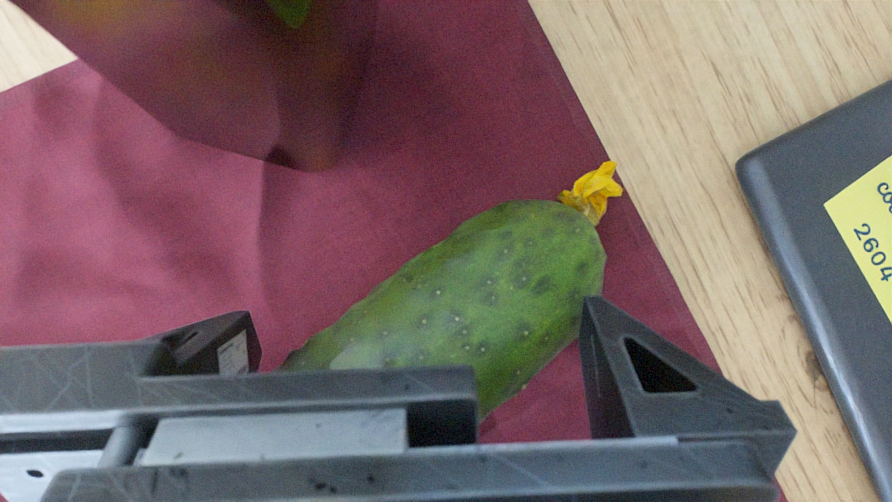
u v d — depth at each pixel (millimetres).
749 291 211
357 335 144
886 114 204
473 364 143
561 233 155
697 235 208
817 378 215
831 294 200
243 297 181
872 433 204
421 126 191
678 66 207
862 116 203
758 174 197
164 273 178
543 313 149
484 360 144
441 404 94
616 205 202
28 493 107
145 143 177
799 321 214
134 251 176
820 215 200
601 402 139
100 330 175
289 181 184
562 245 154
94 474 85
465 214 193
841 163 201
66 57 175
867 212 202
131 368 101
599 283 161
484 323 144
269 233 183
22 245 172
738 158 211
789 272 202
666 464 82
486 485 81
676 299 204
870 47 220
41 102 173
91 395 96
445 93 193
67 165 174
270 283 183
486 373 144
